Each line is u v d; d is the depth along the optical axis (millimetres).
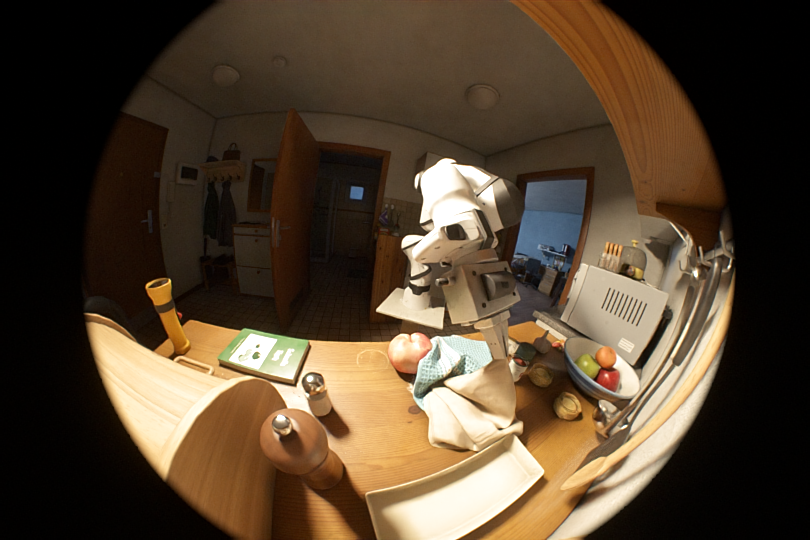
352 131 1667
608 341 291
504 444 152
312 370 261
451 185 233
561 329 464
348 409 205
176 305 881
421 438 174
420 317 812
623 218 643
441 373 261
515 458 124
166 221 726
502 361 189
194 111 571
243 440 60
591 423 134
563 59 323
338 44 545
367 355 338
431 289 1917
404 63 769
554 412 190
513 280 203
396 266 1690
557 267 3873
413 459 141
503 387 181
